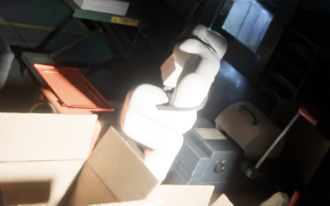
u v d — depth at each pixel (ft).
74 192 5.257
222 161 6.729
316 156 8.104
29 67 13.403
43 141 4.821
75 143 5.028
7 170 4.721
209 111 16.729
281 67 19.711
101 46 17.654
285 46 19.228
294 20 18.765
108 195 4.917
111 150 5.017
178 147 5.666
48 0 19.204
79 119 4.975
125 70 14.615
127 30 19.722
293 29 18.609
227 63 20.895
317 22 19.229
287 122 8.489
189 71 4.911
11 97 13.091
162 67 5.814
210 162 6.620
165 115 4.995
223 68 20.279
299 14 18.571
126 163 4.887
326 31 18.604
